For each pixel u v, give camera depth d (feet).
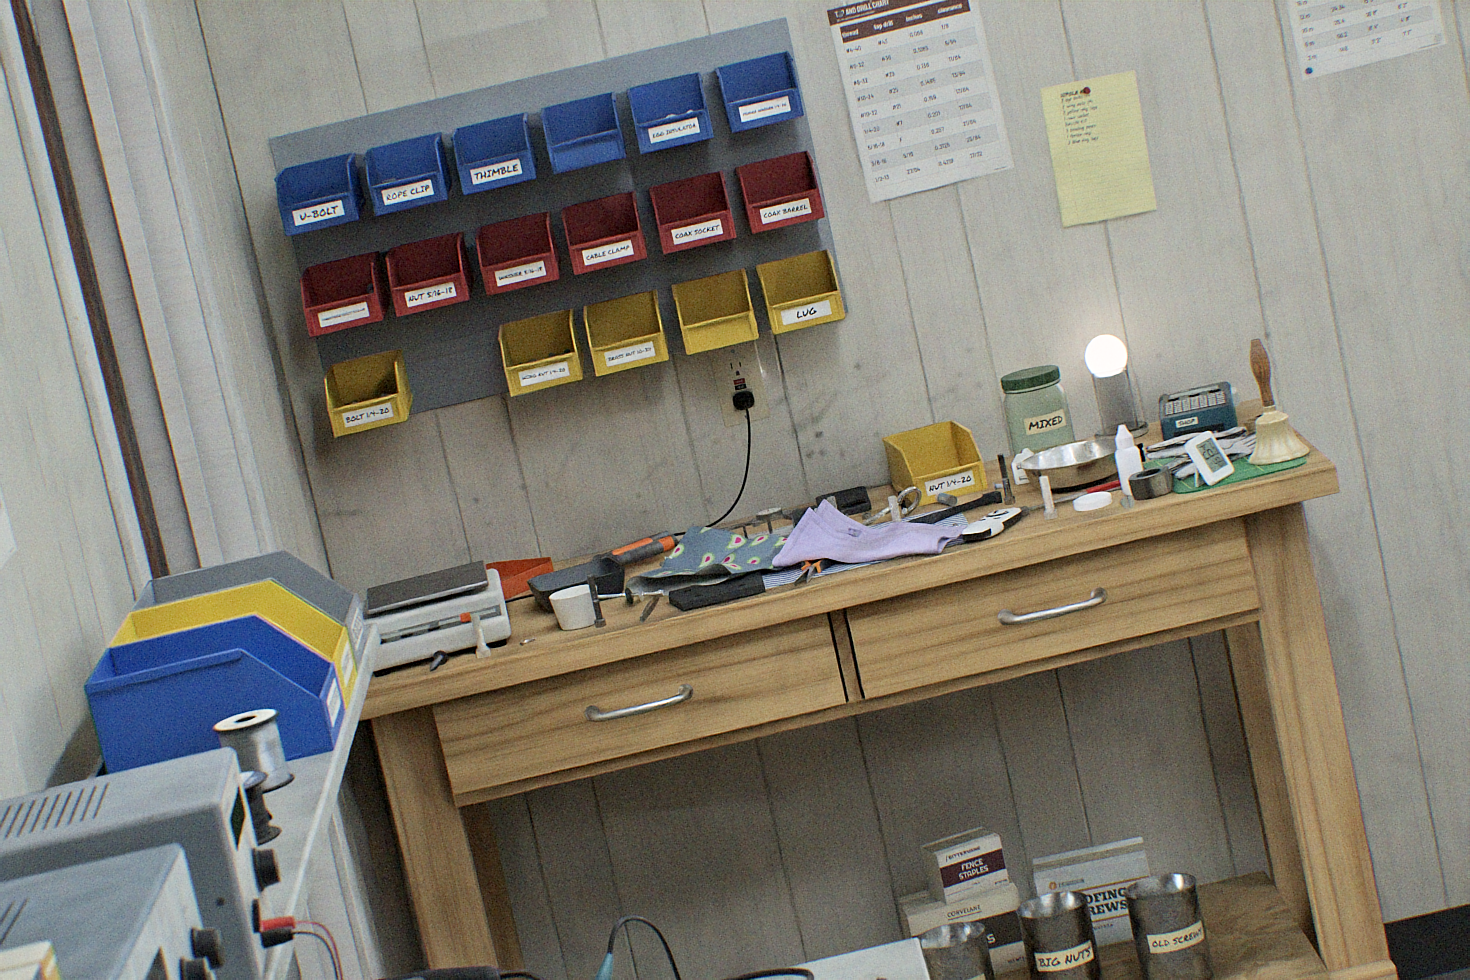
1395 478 18.319
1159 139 18.014
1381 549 18.374
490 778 16.535
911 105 17.933
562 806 18.437
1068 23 17.910
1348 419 18.264
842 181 17.993
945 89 17.927
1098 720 18.461
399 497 18.164
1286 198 18.080
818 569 16.484
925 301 18.100
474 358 18.028
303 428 18.094
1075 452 17.369
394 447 18.124
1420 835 18.612
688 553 17.163
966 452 17.819
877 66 17.898
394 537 18.194
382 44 17.813
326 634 11.240
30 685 10.516
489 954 16.856
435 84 17.852
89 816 8.226
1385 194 18.094
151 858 7.443
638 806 18.450
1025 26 17.905
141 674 10.272
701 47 17.828
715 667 16.490
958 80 17.922
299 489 17.713
